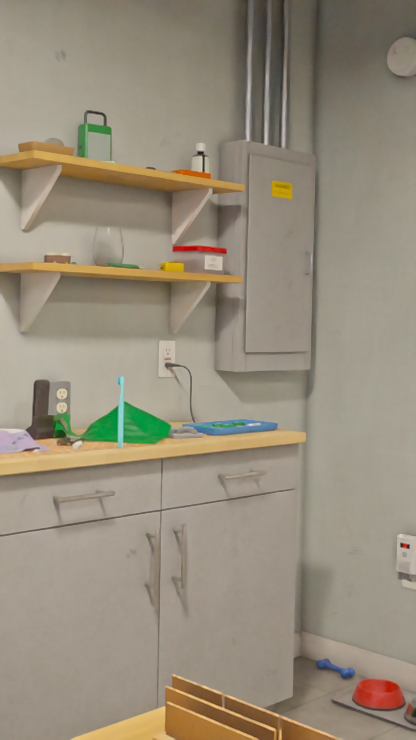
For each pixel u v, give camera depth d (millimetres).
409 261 3308
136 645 2529
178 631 2632
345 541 3520
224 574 2746
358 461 3473
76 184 2848
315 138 3577
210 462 2685
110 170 2687
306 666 3548
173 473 2590
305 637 3647
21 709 2287
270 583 2886
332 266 3535
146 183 2925
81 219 2867
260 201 3228
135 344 3036
